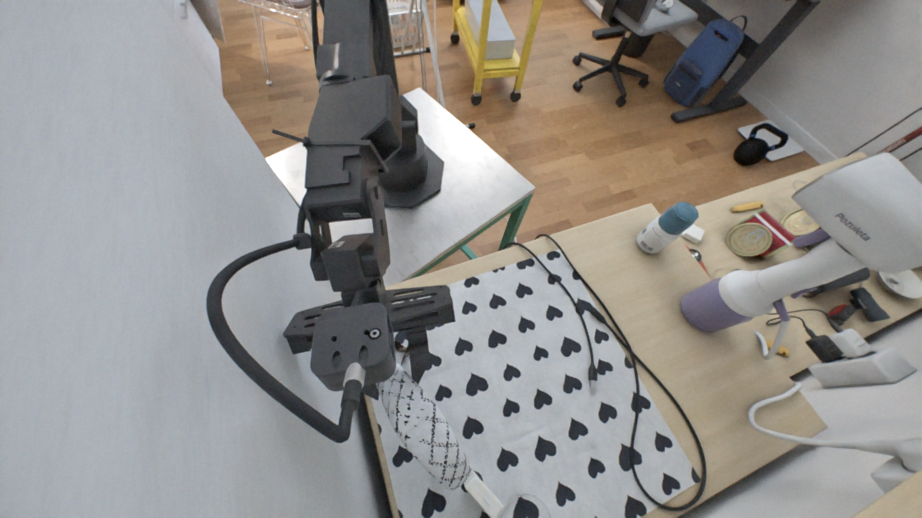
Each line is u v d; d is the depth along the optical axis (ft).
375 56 1.555
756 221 2.679
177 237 0.586
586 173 5.758
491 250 4.907
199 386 0.520
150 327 0.460
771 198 3.142
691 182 5.813
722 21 5.752
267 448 0.656
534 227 5.151
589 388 1.477
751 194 3.150
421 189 2.294
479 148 2.556
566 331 1.595
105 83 0.529
